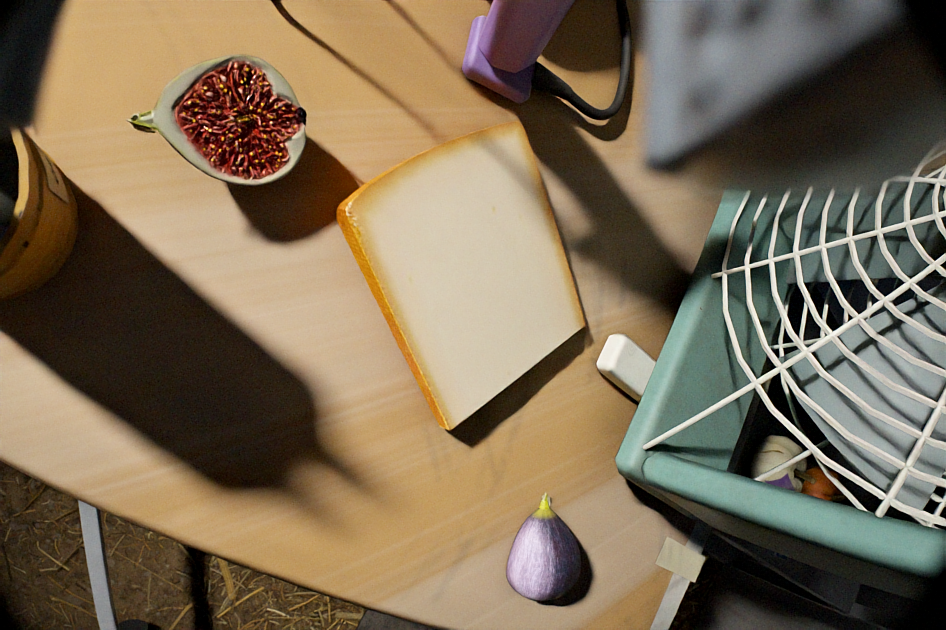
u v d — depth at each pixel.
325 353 0.232
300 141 0.205
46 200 0.136
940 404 0.178
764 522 0.216
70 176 0.177
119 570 0.780
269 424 0.220
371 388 0.244
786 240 0.377
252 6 0.210
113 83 0.183
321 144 0.229
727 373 0.335
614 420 0.333
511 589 0.292
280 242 0.220
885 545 0.166
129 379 0.190
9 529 0.688
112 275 0.186
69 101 0.175
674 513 0.371
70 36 0.173
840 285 0.793
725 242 0.334
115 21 0.181
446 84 0.261
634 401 0.342
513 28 0.223
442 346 0.247
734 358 0.339
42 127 0.170
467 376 0.256
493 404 0.282
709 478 0.245
